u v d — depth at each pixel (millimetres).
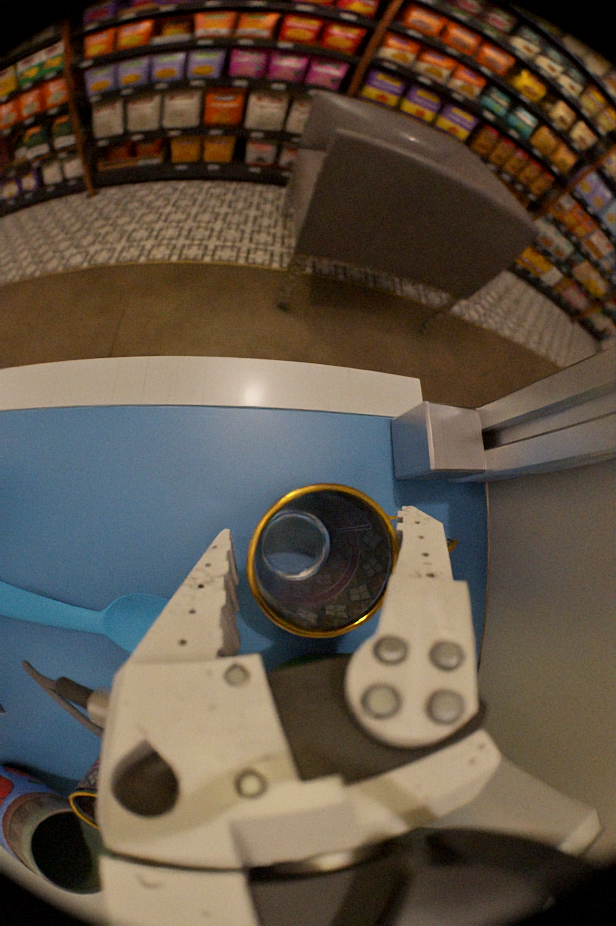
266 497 144
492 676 143
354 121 540
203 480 138
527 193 855
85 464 124
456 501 171
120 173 855
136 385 139
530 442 109
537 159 730
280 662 131
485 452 139
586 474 105
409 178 443
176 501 133
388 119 517
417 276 812
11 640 92
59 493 118
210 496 137
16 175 503
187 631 57
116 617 110
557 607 111
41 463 117
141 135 648
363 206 551
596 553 94
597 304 1461
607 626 76
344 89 625
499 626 151
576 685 80
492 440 143
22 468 113
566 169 547
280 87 514
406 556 79
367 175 452
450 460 131
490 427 135
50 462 118
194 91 486
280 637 134
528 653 121
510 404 120
